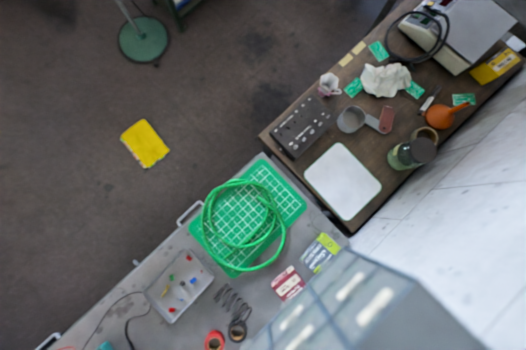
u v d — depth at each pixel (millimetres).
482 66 816
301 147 778
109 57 1809
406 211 654
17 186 1679
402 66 808
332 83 813
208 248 728
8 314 1568
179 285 726
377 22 1209
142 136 1692
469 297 336
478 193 494
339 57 1802
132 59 1807
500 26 793
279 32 1832
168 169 1691
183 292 723
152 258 739
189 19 1850
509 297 301
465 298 339
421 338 216
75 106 1757
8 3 1867
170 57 1808
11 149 1715
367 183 804
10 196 1670
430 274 416
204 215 746
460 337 216
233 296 722
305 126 788
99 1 1871
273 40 1823
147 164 1686
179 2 1696
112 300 723
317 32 1831
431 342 216
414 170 845
